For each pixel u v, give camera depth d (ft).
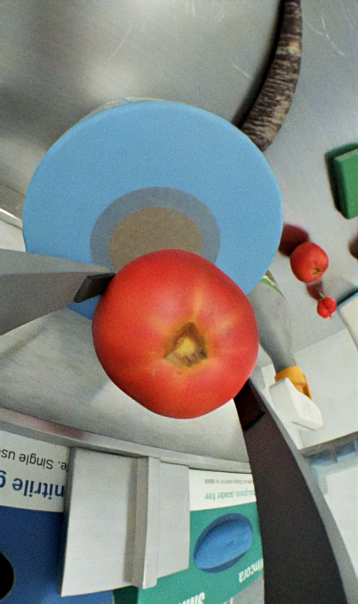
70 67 0.490
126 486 0.376
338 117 0.371
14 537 0.271
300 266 0.895
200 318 0.222
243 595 0.738
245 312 0.223
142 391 0.262
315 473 0.977
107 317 0.253
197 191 0.347
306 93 0.362
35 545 0.280
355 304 1.043
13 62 0.461
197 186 0.340
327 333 1.441
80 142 0.301
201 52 0.380
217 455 1.073
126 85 0.539
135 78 0.512
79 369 0.795
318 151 0.535
